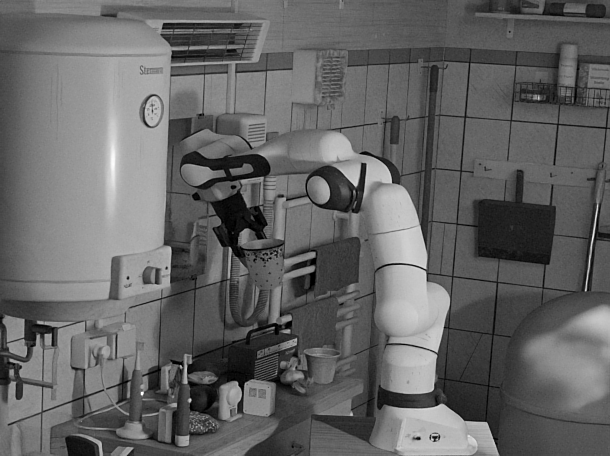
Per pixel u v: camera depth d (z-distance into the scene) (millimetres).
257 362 3809
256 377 3816
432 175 5207
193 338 3939
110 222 2779
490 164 5111
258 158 3349
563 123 4996
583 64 4847
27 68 2684
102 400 3604
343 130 4544
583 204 5008
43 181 2723
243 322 4031
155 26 3350
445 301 3262
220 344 4070
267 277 3618
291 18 4160
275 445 3633
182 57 3581
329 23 4364
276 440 3634
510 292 5169
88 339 3445
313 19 4274
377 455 3197
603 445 3958
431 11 5000
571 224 5037
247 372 3806
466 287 5238
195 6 3719
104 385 3487
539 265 5108
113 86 2728
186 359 3282
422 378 3217
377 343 4998
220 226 3609
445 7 5099
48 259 2752
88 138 2725
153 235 2877
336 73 4264
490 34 5060
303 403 3709
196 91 3779
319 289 4310
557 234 5064
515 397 4074
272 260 3608
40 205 2732
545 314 4067
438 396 3239
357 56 4557
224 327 4078
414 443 3227
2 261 2761
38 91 2691
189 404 3303
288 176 4277
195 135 3566
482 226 5109
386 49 4732
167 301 3801
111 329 3538
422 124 5069
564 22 4944
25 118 2702
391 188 3182
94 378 3562
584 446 3963
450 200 5215
